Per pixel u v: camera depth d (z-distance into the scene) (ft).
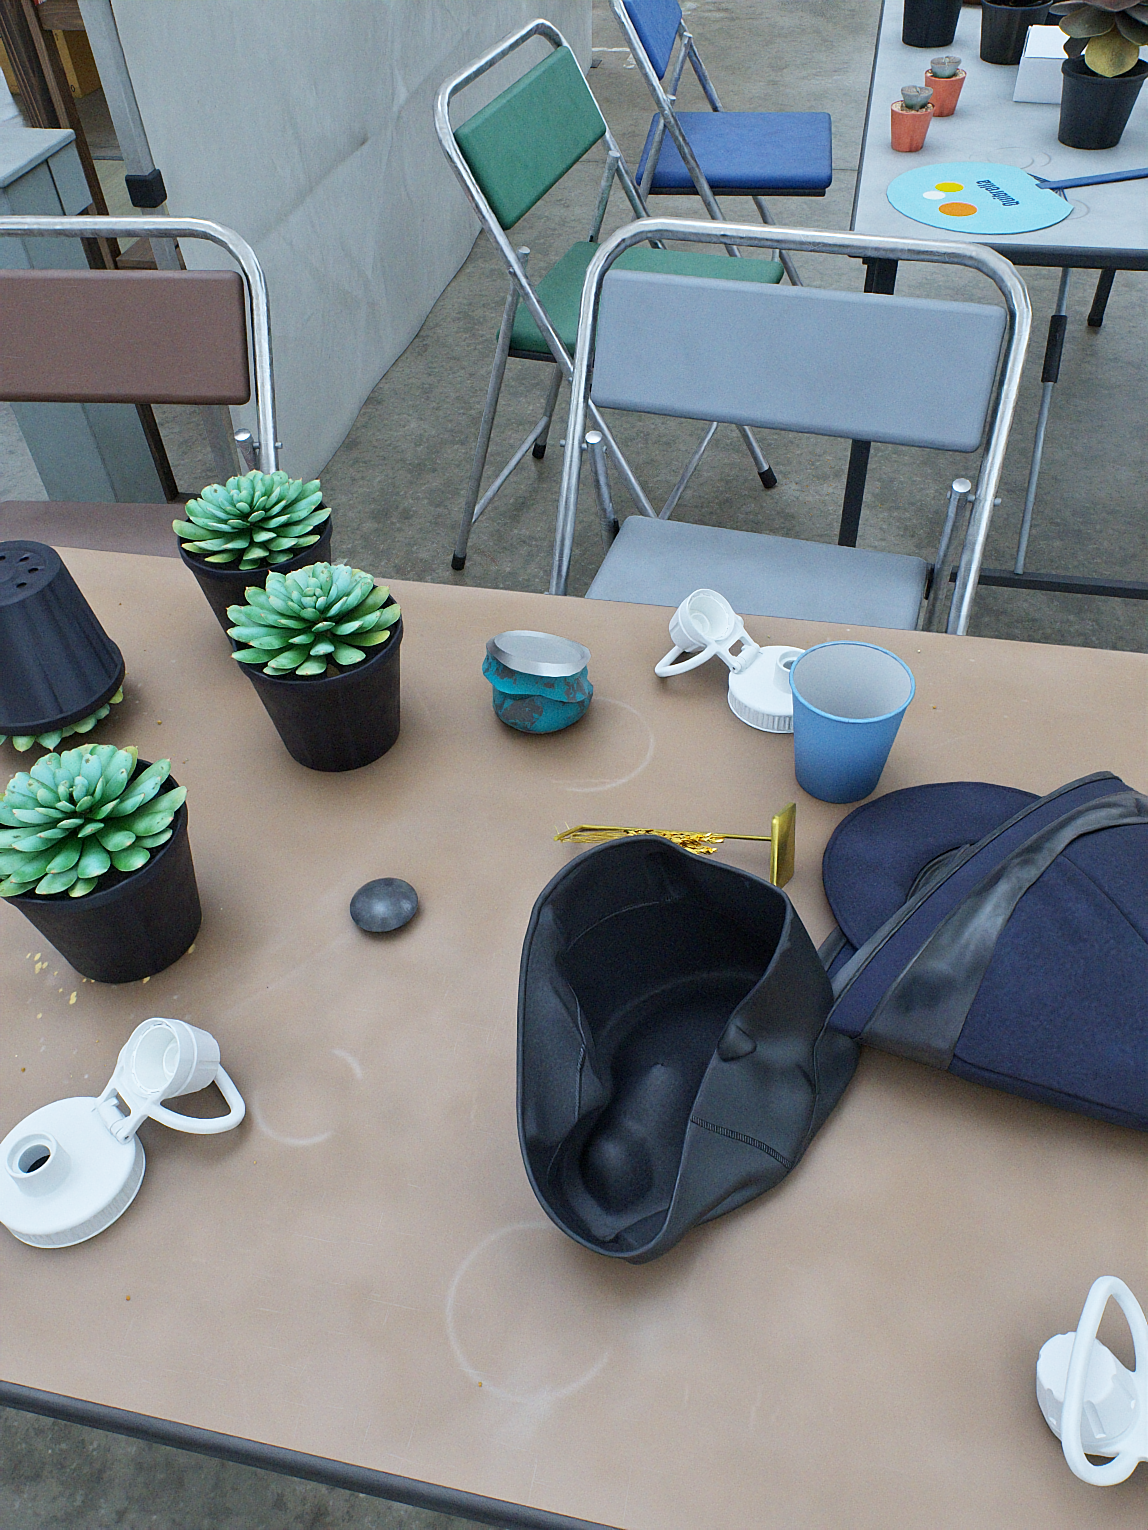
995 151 4.957
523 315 5.962
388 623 2.397
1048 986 1.815
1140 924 1.858
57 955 2.235
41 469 5.795
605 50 14.174
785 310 3.937
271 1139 1.953
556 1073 1.786
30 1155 1.871
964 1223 1.808
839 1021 1.920
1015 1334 1.693
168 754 2.607
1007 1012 1.818
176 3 5.521
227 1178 1.909
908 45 6.052
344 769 2.540
